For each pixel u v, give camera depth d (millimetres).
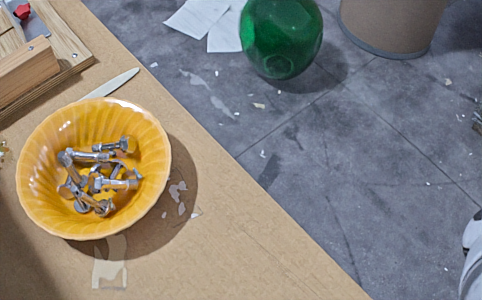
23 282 517
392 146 1732
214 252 553
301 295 525
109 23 2094
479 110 1854
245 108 1816
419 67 1981
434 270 1447
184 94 1850
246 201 593
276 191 1614
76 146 601
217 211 584
